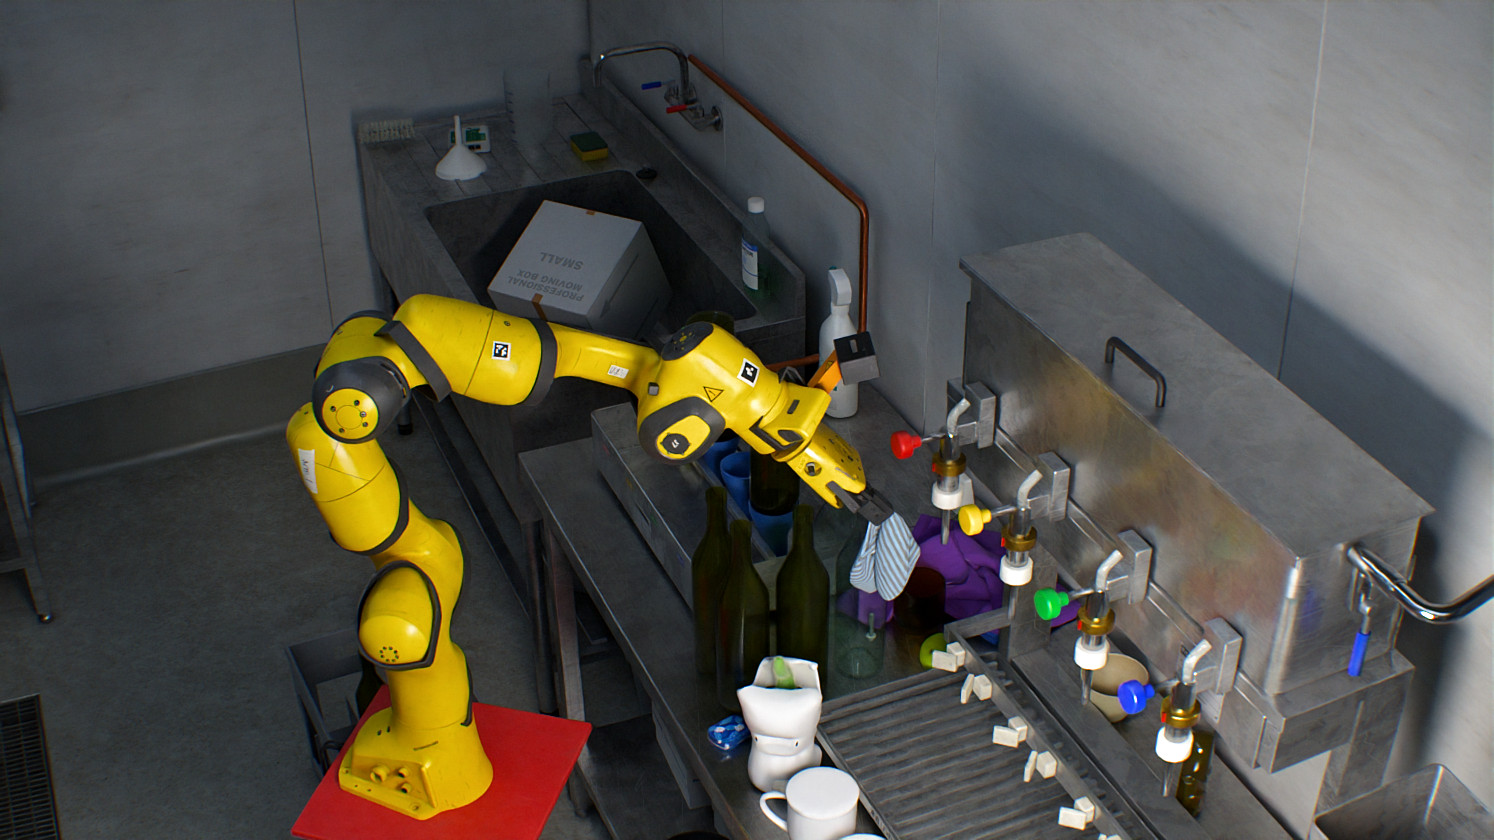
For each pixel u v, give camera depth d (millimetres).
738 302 3717
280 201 4587
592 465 3156
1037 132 2689
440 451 4811
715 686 2650
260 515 4561
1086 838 2312
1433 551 2017
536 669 3812
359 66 4492
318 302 4775
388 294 4656
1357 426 2114
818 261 3601
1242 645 1817
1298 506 1753
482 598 4264
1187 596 1902
